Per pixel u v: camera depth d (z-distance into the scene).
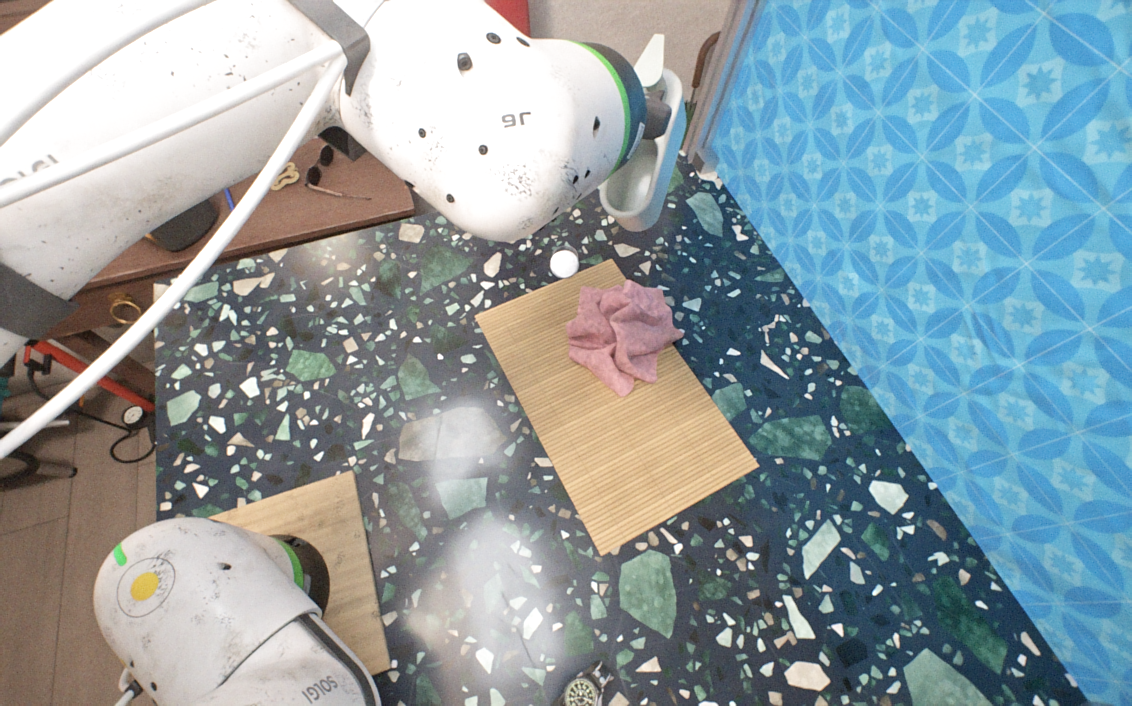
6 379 1.325
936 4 0.590
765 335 0.901
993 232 0.603
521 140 0.246
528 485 0.770
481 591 0.702
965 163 0.610
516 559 0.721
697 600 0.702
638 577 0.714
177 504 0.747
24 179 0.187
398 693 0.645
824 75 0.761
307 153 1.217
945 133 0.622
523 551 0.727
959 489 0.747
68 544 1.541
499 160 0.248
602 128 0.300
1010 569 0.707
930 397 0.749
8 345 0.223
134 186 0.229
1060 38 0.496
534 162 0.250
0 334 0.215
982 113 0.578
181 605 0.455
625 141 0.348
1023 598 0.701
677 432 0.812
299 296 0.919
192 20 0.223
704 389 0.848
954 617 0.699
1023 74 0.532
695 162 1.080
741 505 0.763
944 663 0.673
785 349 0.889
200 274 0.242
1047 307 0.572
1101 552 0.592
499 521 0.745
